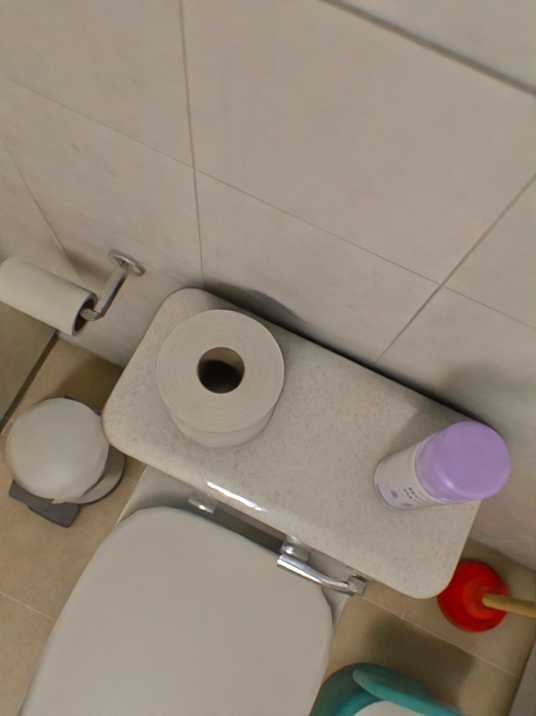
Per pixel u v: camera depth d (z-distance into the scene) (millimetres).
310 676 940
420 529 671
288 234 534
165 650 933
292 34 338
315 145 412
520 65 298
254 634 945
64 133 556
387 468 629
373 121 368
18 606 1360
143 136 500
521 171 352
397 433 692
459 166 370
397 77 332
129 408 682
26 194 735
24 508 1405
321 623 958
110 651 929
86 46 429
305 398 695
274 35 344
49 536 1395
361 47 325
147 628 938
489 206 389
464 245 437
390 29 309
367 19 309
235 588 957
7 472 1421
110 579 953
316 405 694
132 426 678
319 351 710
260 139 433
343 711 1218
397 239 467
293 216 504
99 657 927
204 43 375
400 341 628
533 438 703
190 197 555
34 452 1171
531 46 287
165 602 947
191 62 395
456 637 1396
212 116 435
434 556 665
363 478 679
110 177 593
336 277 565
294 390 697
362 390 701
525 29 281
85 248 813
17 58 482
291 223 515
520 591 1425
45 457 1169
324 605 967
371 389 702
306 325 703
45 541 1392
